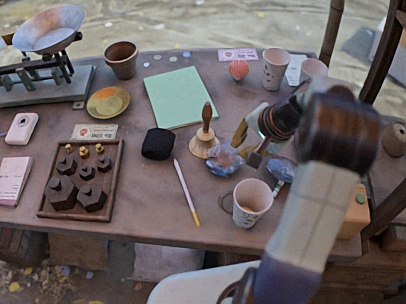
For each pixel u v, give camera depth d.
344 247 0.521
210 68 0.849
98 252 1.484
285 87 0.731
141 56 0.969
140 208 0.732
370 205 0.766
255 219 0.563
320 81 0.241
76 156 0.859
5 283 1.731
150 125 0.829
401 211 0.427
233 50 0.849
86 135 0.890
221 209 0.660
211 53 0.874
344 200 0.214
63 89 0.961
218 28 2.064
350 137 0.188
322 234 0.235
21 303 1.642
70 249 1.526
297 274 0.256
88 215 0.747
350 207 0.461
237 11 2.092
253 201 0.606
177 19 2.260
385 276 0.829
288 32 1.827
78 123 0.925
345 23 1.681
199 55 0.887
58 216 0.780
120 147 0.804
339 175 0.210
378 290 0.927
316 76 0.252
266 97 0.740
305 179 0.231
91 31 2.555
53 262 1.623
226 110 0.766
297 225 0.247
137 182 0.765
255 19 1.988
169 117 0.807
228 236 0.630
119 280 1.516
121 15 2.530
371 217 0.522
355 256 0.507
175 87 0.846
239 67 0.737
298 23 1.833
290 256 0.259
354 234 0.491
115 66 0.867
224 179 0.688
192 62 0.883
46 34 0.865
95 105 0.928
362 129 0.181
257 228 0.613
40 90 1.000
